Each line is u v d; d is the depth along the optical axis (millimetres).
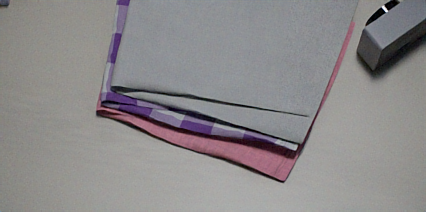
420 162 849
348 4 885
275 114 842
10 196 839
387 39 835
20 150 850
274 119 839
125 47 848
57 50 875
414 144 854
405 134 856
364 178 845
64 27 881
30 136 853
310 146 853
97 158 848
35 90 865
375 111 862
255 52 862
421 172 847
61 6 887
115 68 843
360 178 845
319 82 857
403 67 873
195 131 844
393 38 836
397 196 841
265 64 859
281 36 866
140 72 842
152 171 845
